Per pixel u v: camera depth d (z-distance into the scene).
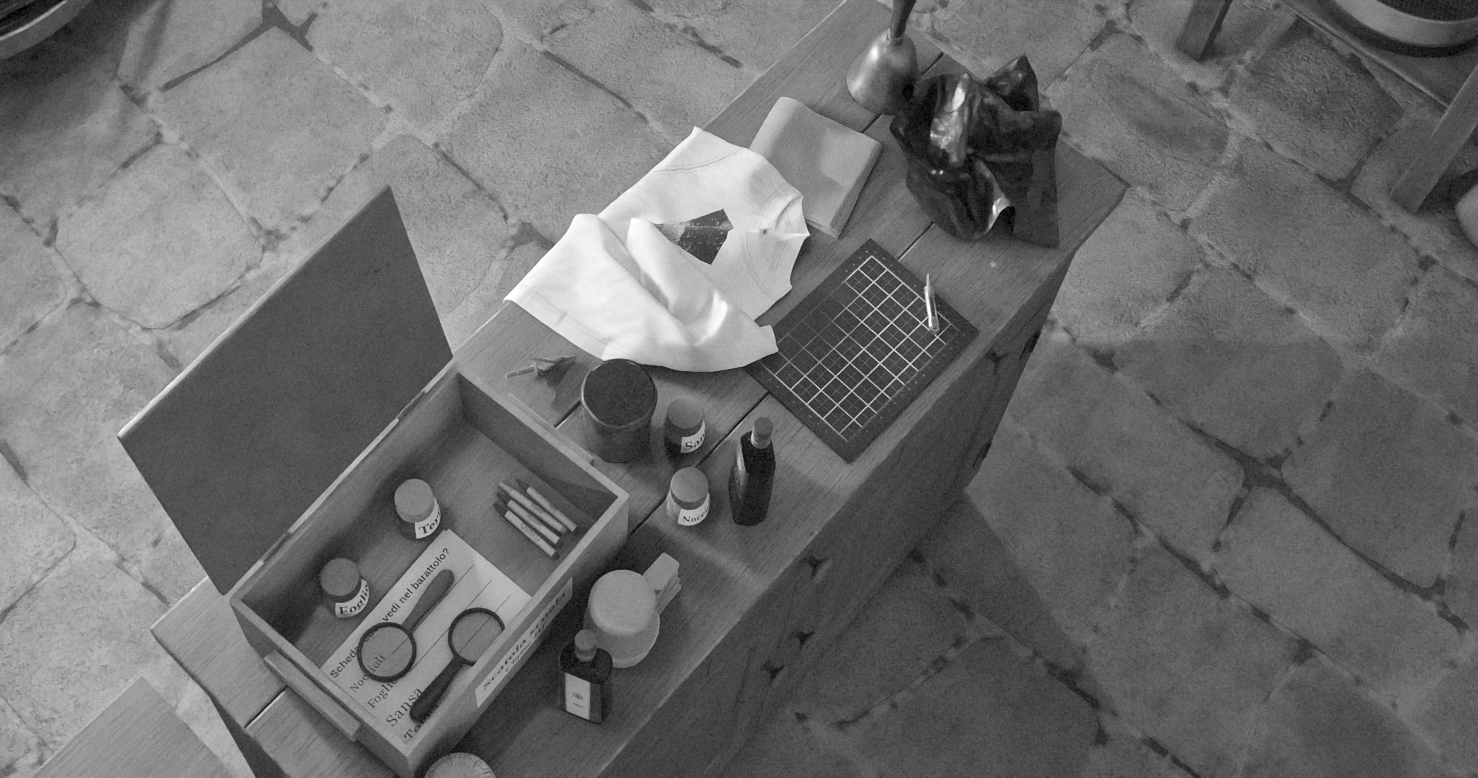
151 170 2.982
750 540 1.792
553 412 1.848
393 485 1.763
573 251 1.945
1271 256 3.096
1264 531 2.812
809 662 2.500
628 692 1.699
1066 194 2.054
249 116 3.059
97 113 3.033
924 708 2.611
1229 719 2.642
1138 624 2.711
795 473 1.836
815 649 2.476
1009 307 1.966
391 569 1.732
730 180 2.000
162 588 2.603
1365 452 2.904
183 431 1.454
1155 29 3.348
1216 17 3.203
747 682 2.171
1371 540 2.820
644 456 1.831
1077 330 2.980
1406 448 2.916
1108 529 2.791
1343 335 3.023
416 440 1.748
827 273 1.968
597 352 1.886
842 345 1.917
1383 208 3.175
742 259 1.950
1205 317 3.015
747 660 2.101
